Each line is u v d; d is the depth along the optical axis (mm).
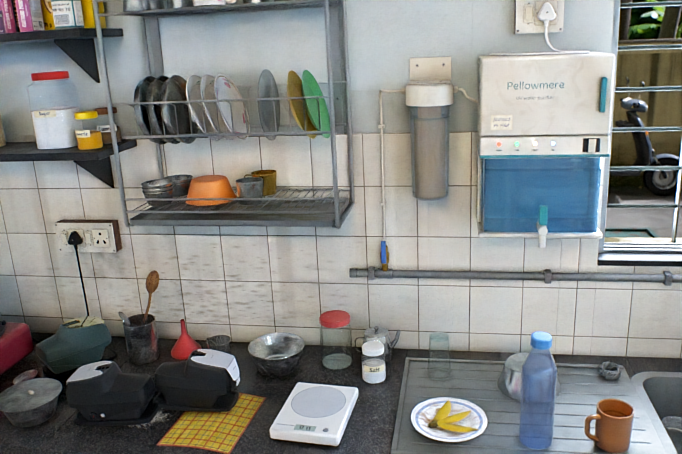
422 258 1813
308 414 1530
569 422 1499
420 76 1673
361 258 1846
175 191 1776
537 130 1467
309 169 1796
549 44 1543
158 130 1624
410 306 1863
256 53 1735
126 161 1888
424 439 1465
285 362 1755
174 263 1959
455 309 1841
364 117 1734
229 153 1824
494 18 1603
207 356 1626
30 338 1933
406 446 1443
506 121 1473
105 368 1581
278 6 1612
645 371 1707
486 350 1862
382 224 1805
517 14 1554
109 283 2022
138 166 1886
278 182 1823
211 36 1743
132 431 1550
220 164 1839
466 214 1754
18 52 1857
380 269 1827
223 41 1742
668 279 1680
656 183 6657
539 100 1447
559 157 1476
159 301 2009
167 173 1876
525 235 1547
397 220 1794
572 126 1451
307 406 1564
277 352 1893
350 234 1831
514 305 1806
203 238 1917
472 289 1815
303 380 1753
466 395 1637
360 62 1694
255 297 1944
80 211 1965
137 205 1924
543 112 1453
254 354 1840
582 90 1424
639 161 6569
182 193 1785
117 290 2025
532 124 1465
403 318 1878
